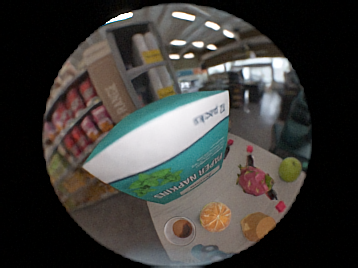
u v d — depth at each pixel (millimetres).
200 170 156
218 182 196
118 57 338
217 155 162
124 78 461
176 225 111
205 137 111
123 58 663
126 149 68
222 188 176
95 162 56
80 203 554
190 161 122
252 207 92
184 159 113
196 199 177
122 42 356
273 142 253
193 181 170
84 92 380
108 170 67
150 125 70
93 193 700
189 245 70
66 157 373
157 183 113
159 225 129
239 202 122
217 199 156
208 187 195
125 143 65
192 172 143
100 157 57
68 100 308
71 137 445
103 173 65
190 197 187
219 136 130
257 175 102
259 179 92
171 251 59
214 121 106
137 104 616
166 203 186
